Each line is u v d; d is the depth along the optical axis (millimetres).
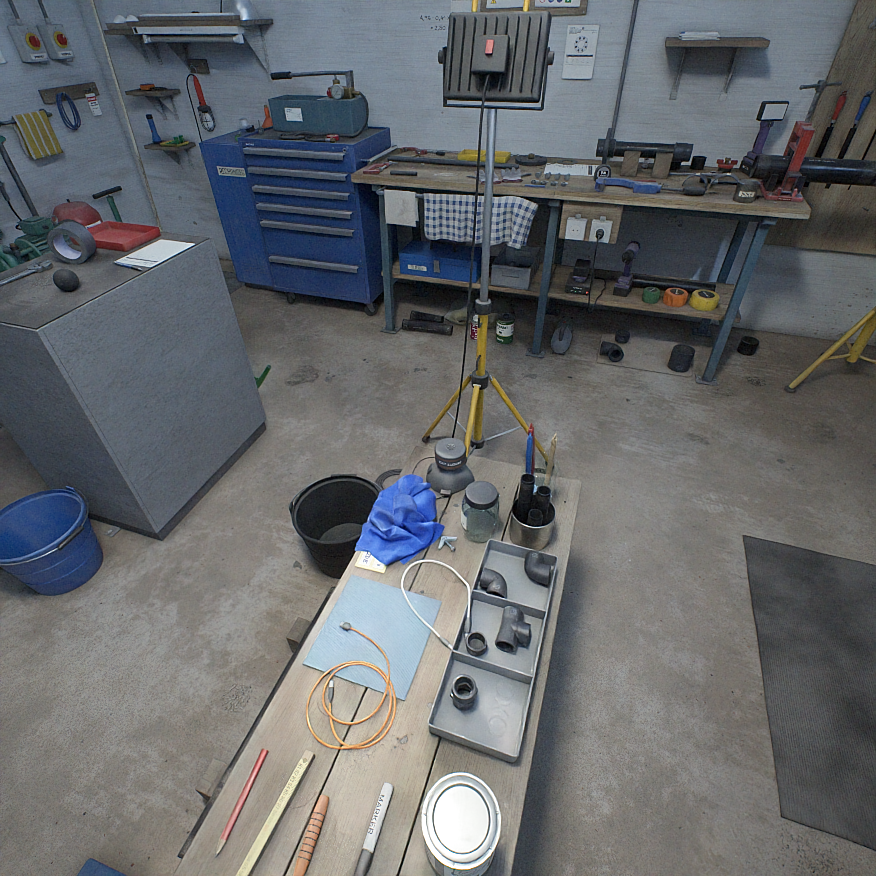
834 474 2091
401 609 1078
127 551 1847
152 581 1749
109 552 1845
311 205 2780
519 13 1136
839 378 2611
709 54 2323
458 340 2957
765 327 2975
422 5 2557
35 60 2897
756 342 2788
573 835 1202
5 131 2892
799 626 1587
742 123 2436
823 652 1523
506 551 1177
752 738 1353
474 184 2338
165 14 2747
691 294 2629
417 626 1048
